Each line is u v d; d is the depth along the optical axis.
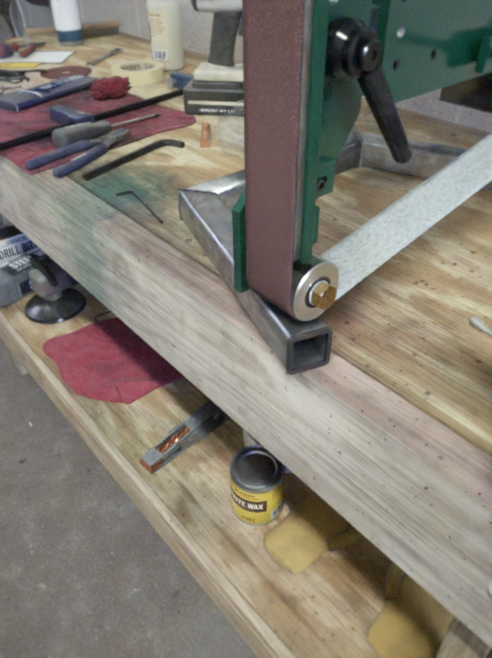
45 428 1.626
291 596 0.825
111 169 0.813
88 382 1.192
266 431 0.561
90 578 1.267
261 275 0.437
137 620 1.192
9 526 1.374
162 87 1.158
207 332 0.573
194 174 0.796
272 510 0.902
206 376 0.618
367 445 0.439
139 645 1.152
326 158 0.471
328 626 0.791
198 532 0.910
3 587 1.253
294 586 0.837
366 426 0.430
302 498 0.958
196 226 0.621
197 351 0.610
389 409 0.431
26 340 1.311
